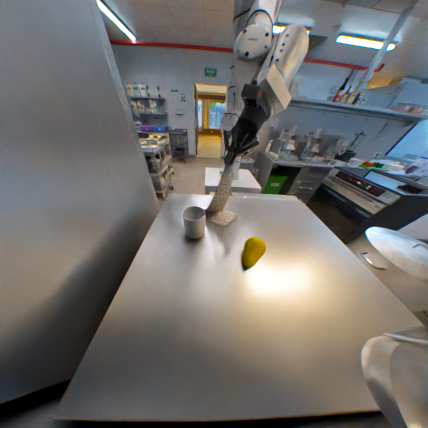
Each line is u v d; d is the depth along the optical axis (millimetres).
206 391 175
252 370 193
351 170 1374
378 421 173
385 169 1771
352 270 345
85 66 234
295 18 1716
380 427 162
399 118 1766
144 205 515
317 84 3115
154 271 314
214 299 273
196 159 4345
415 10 1158
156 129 3536
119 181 358
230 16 1786
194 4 1625
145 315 242
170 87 3195
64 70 200
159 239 395
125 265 402
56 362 206
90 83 247
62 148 208
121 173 365
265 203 603
